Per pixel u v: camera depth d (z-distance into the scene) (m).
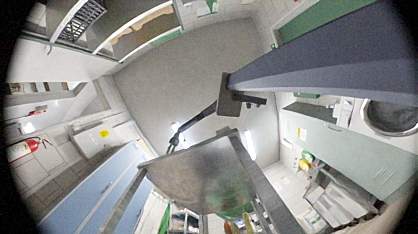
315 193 1.366
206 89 1.921
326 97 0.914
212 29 1.545
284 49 0.103
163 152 2.254
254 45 1.735
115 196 0.604
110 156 0.837
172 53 1.605
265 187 0.156
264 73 0.156
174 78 1.766
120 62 0.849
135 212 0.693
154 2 0.435
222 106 0.495
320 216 0.748
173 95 1.867
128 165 0.991
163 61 1.627
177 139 0.666
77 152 0.560
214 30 1.556
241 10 1.241
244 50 1.753
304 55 0.074
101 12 0.253
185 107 1.978
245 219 0.583
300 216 1.078
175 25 0.806
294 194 1.683
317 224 0.694
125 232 0.433
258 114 2.259
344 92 0.053
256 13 1.319
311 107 1.124
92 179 0.473
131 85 1.657
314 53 0.062
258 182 0.174
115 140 1.152
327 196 0.689
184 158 0.402
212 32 1.567
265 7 1.065
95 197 0.411
